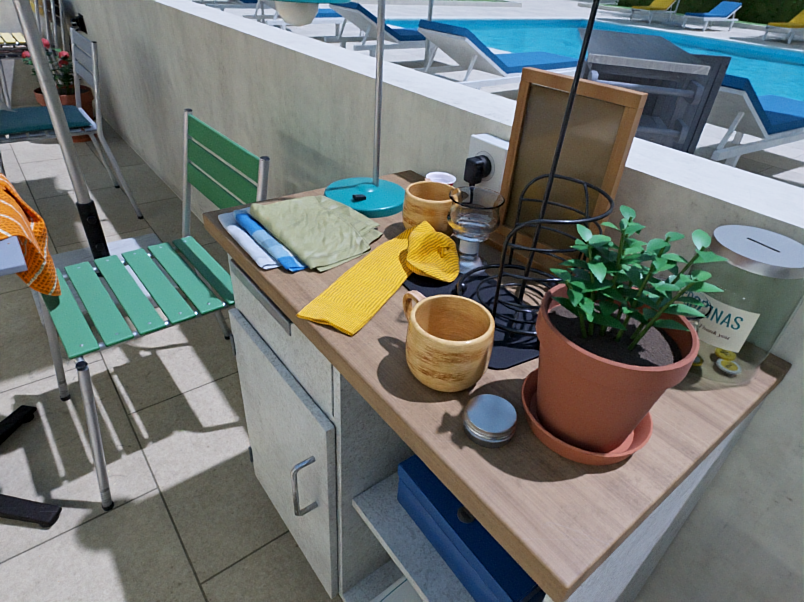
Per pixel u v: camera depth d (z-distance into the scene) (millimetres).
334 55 1285
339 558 916
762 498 693
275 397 860
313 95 1305
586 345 429
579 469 452
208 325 1853
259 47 1461
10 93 3839
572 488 435
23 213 960
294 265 695
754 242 522
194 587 1101
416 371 509
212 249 2313
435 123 977
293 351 763
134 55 2573
